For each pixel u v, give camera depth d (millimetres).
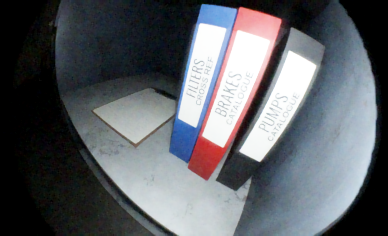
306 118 161
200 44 181
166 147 323
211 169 244
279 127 165
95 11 334
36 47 926
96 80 516
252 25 128
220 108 190
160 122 394
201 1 459
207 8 154
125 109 406
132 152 281
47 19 807
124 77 654
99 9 343
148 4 530
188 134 258
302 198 83
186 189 237
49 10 672
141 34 612
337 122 79
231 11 142
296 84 134
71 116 305
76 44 346
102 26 406
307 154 119
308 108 165
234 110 180
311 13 171
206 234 163
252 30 130
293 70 131
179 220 179
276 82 148
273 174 188
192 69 203
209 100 213
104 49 478
